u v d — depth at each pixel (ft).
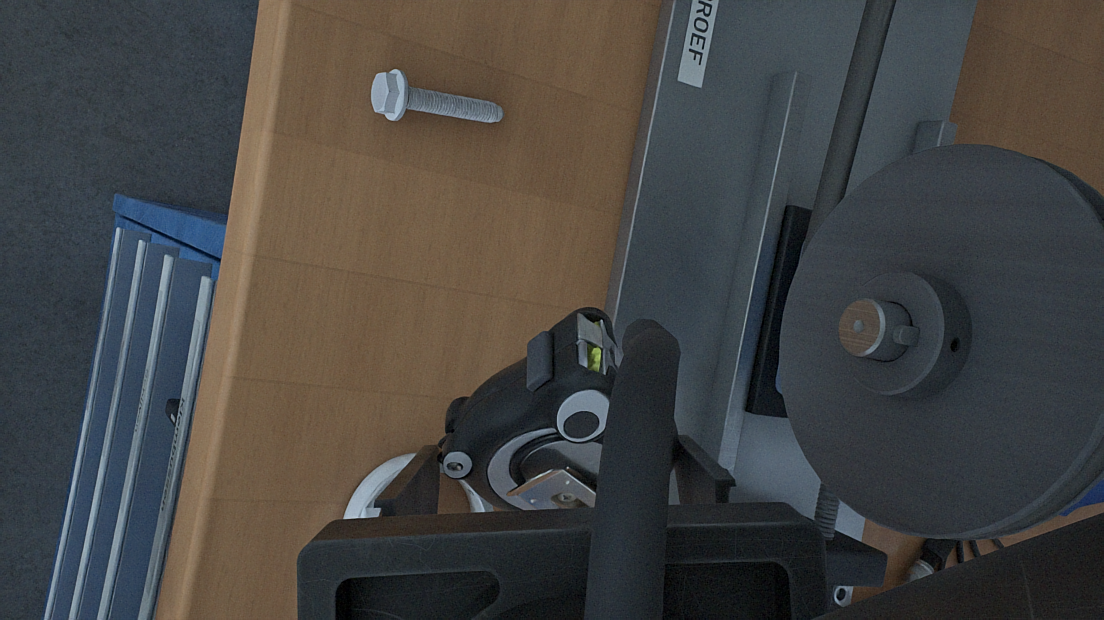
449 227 1.202
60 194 3.577
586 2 1.254
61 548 2.702
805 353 1.223
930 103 1.533
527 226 1.255
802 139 1.420
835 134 1.248
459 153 1.196
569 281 1.298
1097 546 0.344
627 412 0.254
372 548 0.598
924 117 1.531
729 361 1.373
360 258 1.152
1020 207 1.003
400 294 1.182
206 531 1.109
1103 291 0.923
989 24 1.616
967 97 1.617
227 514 1.118
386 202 1.158
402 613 0.643
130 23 3.614
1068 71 1.722
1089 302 0.932
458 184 1.200
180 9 3.685
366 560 0.598
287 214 1.104
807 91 1.352
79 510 2.707
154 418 1.900
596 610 0.227
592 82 1.274
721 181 1.359
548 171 1.260
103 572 2.289
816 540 0.596
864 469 1.122
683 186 1.328
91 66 3.573
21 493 3.651
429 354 1.212
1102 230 0.934
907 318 1.038
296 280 1.119
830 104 1.436
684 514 0.624
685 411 1.383
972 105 1.625
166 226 2.485
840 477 1.151
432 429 1.228
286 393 1.131
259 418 1.120
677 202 1.327
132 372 2.256
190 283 1.897
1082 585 0.327
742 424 1.378
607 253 1.322
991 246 1.023
